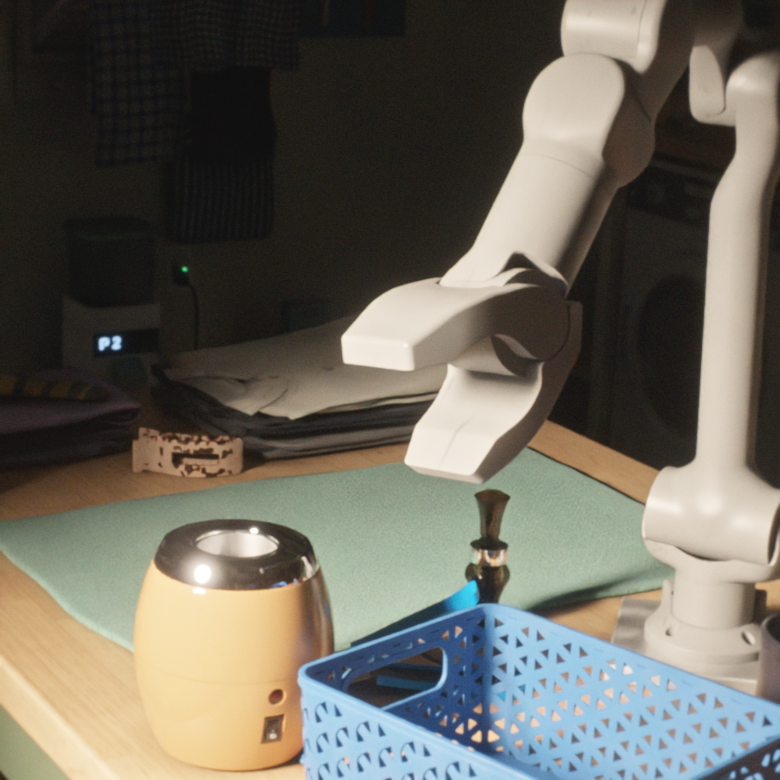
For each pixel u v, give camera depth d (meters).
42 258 4.614
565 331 1.236
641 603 1.724
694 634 1.613
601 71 1.263
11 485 1.999
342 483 2.040
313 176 4.921
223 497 1.980
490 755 1.445
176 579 1.382
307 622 1.392
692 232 4.530
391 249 5.087
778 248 4.280
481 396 1.255
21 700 1.547
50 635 1.636
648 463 4.751
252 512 1.944
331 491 2.016
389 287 5.111
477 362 1.238
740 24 1.482
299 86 4.840
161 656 1.387
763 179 1.510
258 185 4.746
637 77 1.275
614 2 1.288
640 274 4.708
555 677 1.408
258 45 4.211
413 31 4.962
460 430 1.238
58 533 1.860
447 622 1.406
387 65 4.949
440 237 5.152
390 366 1.181
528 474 2.099
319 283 5.005
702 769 1.328
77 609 1.680
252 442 2.138
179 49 4.118
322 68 4.860
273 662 1.377
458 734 1.435
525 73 5.160
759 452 4.405
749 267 1.535
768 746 1.228
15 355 4.639
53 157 4.566
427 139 5.060
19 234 4.571
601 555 1.871
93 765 1.428
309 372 2.251
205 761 1.406
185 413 2.239
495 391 1.250
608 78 1.259
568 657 1.398
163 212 4.741
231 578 1.370
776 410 4.344
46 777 1.666
